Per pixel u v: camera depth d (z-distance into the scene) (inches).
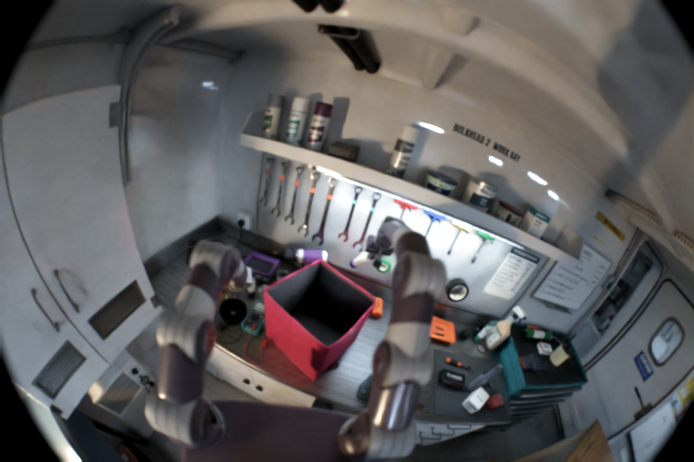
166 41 13.43
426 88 26.76
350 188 35.22
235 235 45.92
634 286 64.37
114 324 13.03
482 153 28.74
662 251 15.58
